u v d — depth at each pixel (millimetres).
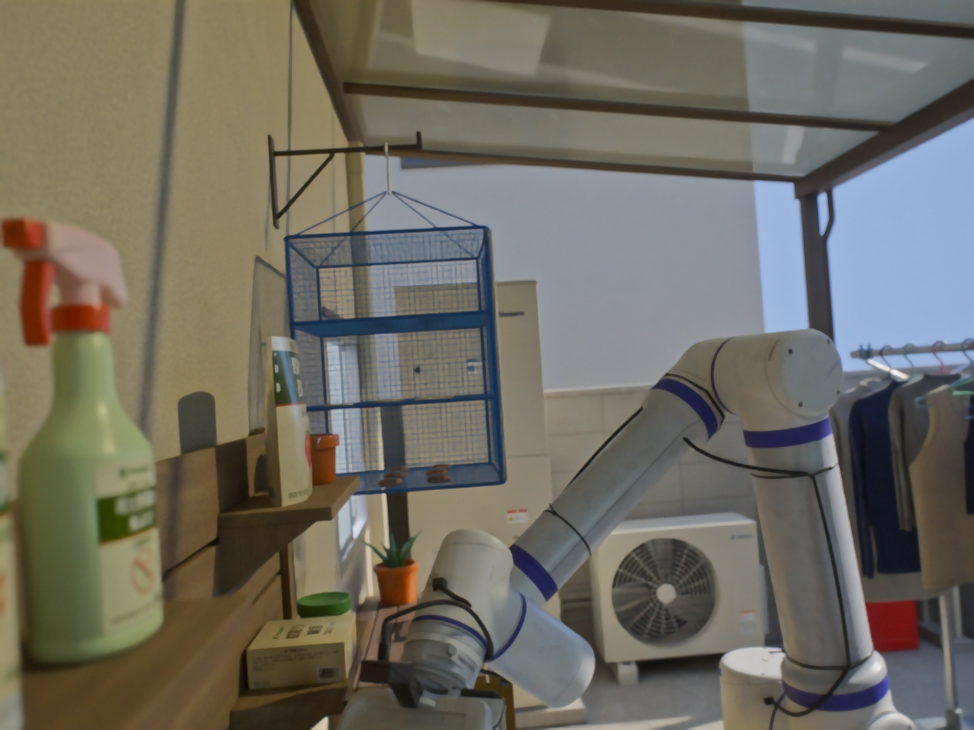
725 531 4011
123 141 874
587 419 4344
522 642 1015
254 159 1527
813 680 1245
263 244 1558
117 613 460
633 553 4080
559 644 1043
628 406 4359
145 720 376
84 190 767
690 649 3988
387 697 941
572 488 1271
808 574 1230
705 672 4019
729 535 4010
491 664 1027
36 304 443
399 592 2643
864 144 3191
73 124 752
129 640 467
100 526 456
